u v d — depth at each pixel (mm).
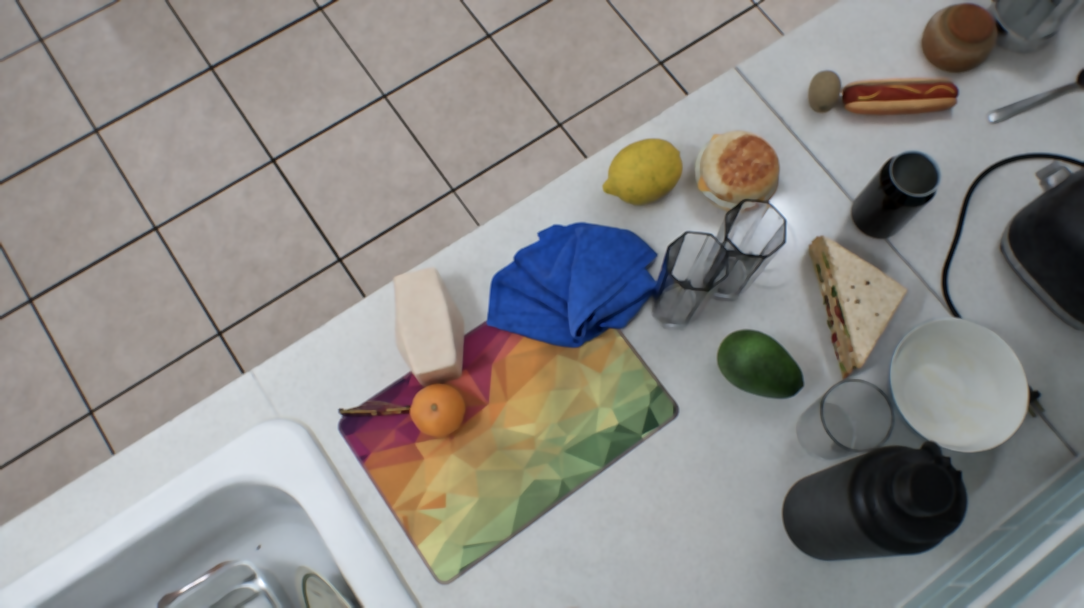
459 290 1005
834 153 1071
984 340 944
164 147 2065
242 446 925
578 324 947
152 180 2038
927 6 1143
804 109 1090
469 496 931
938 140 1080
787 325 999
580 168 1058
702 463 948
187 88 2117
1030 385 983
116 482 929
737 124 1081
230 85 2122
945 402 966
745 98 1093
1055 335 1002
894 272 1023
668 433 957
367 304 998
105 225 1999
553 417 960
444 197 2040
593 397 968
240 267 1973
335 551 893
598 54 2170
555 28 2192
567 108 2120
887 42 1124
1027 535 838
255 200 2027
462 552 912
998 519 935
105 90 2111
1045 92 1090
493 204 2035
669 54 2175
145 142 2069
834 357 988
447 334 923
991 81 1108
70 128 2076
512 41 2178
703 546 920
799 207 1047
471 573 907
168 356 1905
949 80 1073
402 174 2055
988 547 885
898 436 961
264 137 2079
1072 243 922
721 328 997
